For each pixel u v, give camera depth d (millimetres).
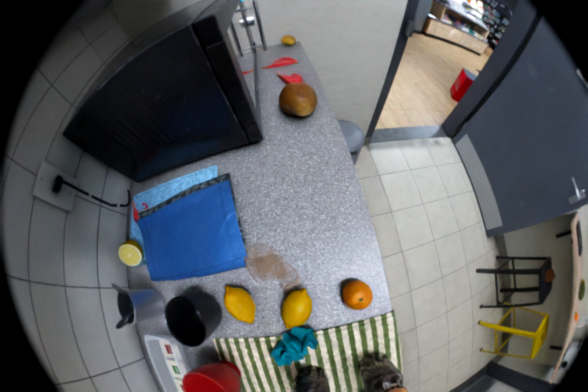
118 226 318
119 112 169
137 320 208
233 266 313
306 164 365
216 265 309
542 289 389
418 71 1743
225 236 318
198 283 309
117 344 188
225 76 205
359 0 358
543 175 471
